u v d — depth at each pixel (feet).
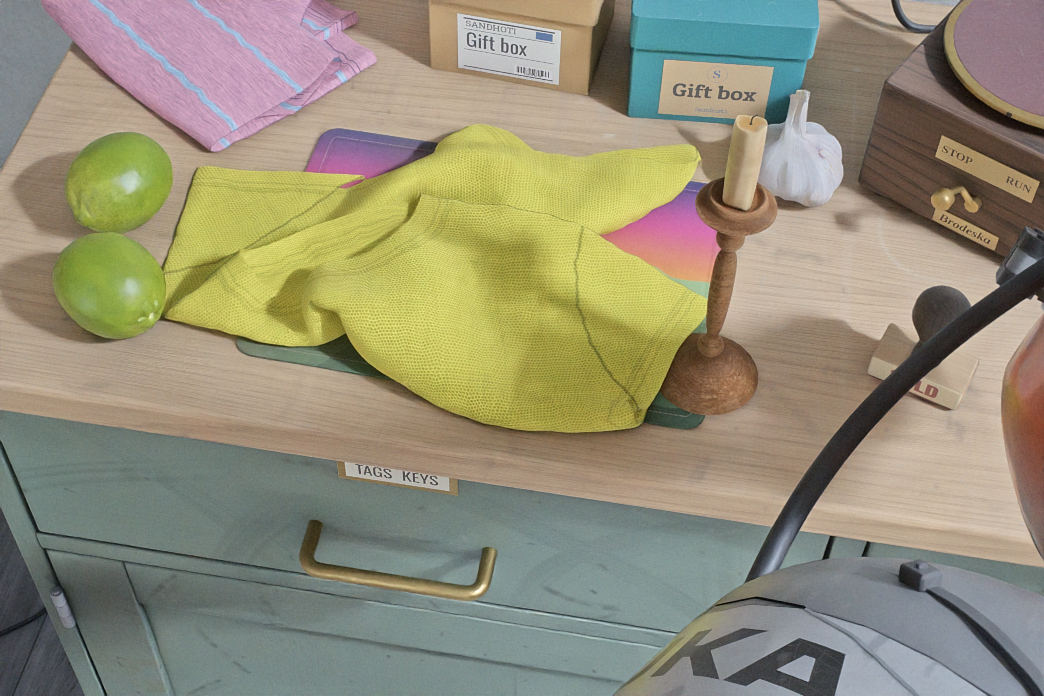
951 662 0.927
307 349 2.820
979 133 2.830
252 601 3.381
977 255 3.019
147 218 2.963
